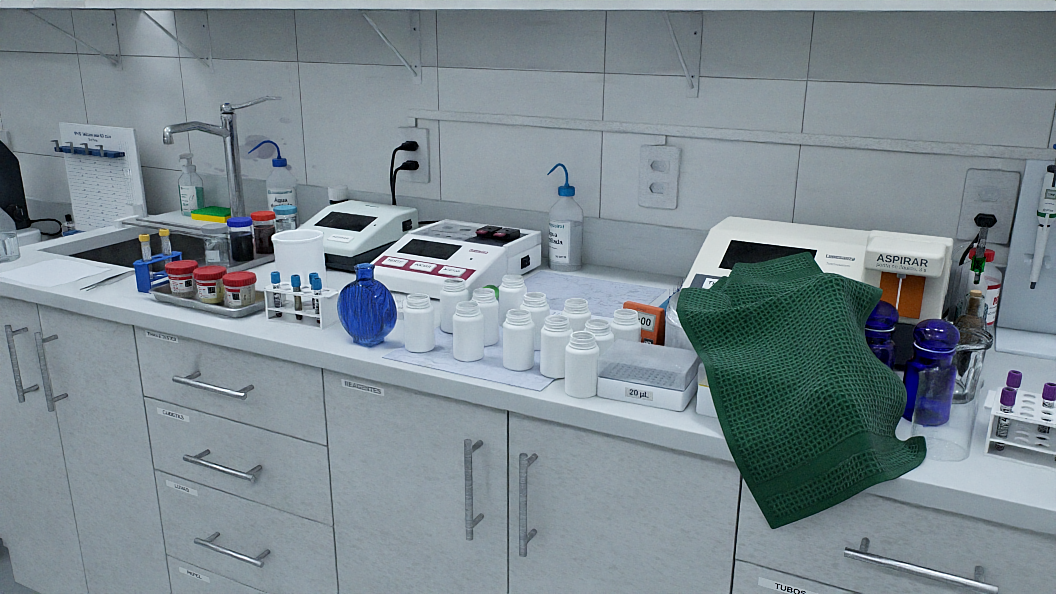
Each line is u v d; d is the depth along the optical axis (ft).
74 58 8.185
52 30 8.217
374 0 5.578
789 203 5.544
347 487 4.936
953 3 4.134
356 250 5.898
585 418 3.962
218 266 5.360
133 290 5.586
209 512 5.577
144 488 5.827
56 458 6.212
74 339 5.726
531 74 6.110
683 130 5.695
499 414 4.302
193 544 5.749
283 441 5.074
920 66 4.995
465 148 6.519
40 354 5.708
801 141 5.377
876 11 4.725
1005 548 3.365
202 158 7.786
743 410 3.684
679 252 5.905
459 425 4.438
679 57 5.305
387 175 6.913
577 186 6.185
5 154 8.146
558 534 4.340
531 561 4.468
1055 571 3.304
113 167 7.850
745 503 3.821
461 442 4.463
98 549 6.289
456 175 6.620
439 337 4.783
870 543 3.609
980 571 3.392
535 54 6.055
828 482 3.492
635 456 4.012
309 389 4.859
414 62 6.502
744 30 5.379
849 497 3.430
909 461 3.476
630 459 4.028
